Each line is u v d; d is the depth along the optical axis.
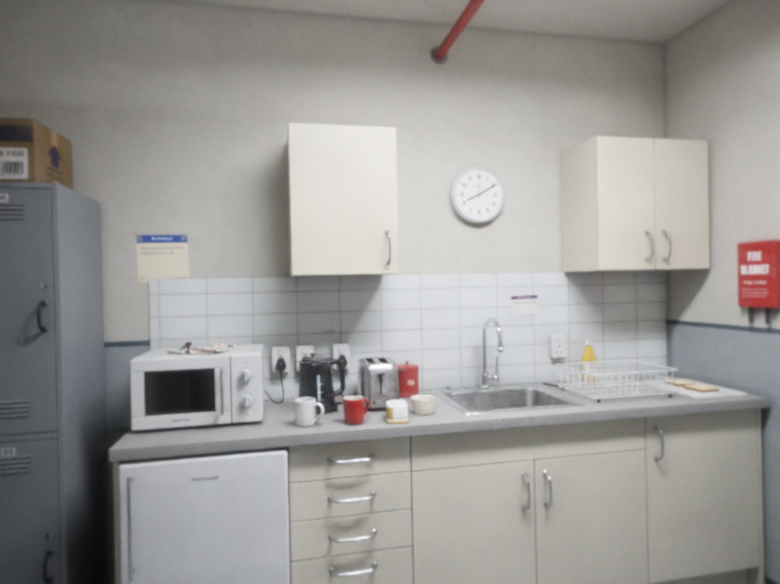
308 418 1.930
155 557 1.743
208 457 1.782
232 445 1.792
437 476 1.989
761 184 2.292
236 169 2.370
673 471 2.206
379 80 2.506
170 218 2.313
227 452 1.826
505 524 2.048
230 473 1.791
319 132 2.136
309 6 2.379
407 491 1.964
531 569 2.072
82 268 2.025
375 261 2.188
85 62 2.238
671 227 2.487
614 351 2.774
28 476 1.797
